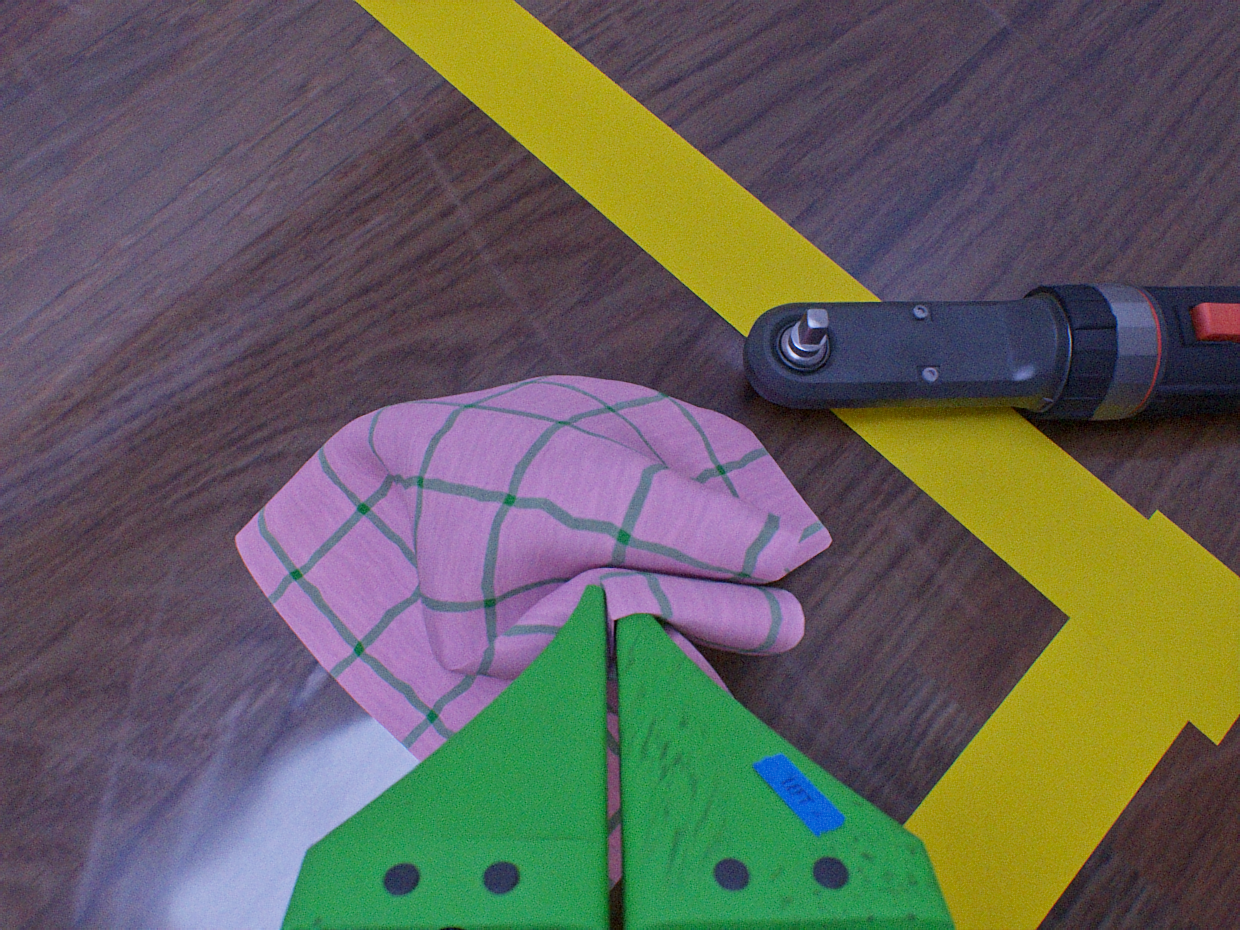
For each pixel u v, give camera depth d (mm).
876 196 280
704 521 174
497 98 286
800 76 293
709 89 290
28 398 250
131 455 245
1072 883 219
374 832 118
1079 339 224
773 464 248
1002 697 232
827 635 236
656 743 134
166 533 239
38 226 267
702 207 276
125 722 224
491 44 293
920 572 242
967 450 253
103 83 284
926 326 236
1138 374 226
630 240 272
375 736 224
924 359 233
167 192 272
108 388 251
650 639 159
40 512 240
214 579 235
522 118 284
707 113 287
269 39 291
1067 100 294
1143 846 222
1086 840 222
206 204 271
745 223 275
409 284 265
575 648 156
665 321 263
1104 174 285
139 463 245
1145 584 243
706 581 181
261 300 262
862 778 225
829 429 254
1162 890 219
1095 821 223
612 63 293
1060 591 241
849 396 232
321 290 263
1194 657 237
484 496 184
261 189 273
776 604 178
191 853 215
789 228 274
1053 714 231
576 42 295
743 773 128
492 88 287
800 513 243
